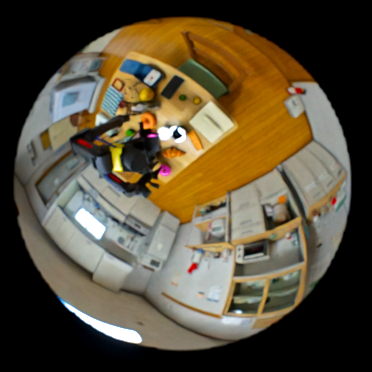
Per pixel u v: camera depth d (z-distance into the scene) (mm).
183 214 2457
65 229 950
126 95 454
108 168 251
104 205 1682
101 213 1831
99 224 1861
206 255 1254
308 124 452
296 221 497
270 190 958
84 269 951
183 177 1711
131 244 2068
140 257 1749
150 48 423
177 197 2091
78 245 1023
